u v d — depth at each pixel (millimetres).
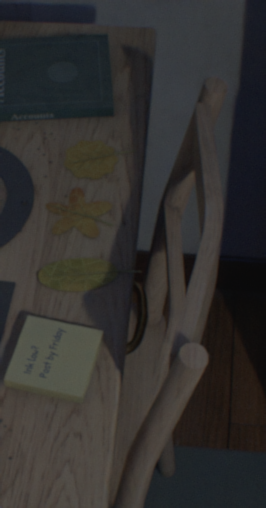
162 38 1541
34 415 997
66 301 1069
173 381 910
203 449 1787
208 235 983
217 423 1818
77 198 1145
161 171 1773
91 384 1011
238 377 1866
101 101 1209
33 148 1195
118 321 1049
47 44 1276
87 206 1137
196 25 1509
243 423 1813
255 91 1592
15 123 1221
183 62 1572
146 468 1041
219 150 1709
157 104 1651
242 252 1907
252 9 1466
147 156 1749
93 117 1215
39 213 1139
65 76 1239
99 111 1207
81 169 1168
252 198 1788
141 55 1270
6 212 1139
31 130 1212
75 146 1189
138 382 1357
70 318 1057
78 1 1511
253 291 1970
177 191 1193
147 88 1236
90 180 1159
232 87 1594
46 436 983
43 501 945
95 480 952
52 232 1119
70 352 1019
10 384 1012
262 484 1737
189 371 886
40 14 1542
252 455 1770
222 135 1681
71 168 1170
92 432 981
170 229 1197
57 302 1070
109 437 976
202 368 886
